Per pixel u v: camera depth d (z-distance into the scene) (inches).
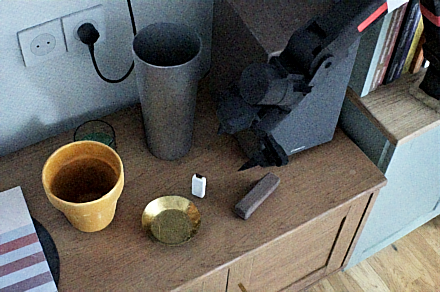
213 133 49.62
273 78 34.64
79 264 41.10
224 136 49.47
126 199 44.91
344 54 35.90
